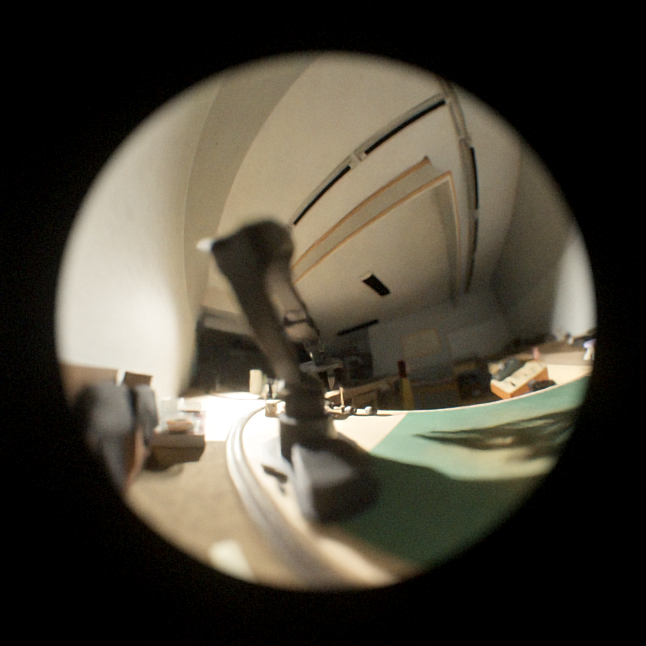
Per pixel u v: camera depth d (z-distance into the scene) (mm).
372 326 3466
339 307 2378
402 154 473
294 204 800
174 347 505
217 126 127
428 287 1882
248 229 118
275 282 223
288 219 905
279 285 229
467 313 1953
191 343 1026
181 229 267
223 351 4781
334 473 109
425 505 67
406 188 574
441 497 68
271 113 276
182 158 107
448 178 396
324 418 244
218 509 65
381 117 303
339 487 95
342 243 878
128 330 146
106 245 56
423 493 84
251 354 5707
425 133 326
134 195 65
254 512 72
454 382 1540
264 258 142
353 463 125
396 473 135
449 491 71
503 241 866
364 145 438
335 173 594
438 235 1012
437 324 2355
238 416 462
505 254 943
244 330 2690
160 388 327
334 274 1574
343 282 1728
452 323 2141
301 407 269
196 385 1409
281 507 91
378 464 168
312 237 1087
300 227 984
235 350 5260
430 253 1241
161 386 339
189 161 129
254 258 130
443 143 343
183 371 763
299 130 378
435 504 63
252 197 698
